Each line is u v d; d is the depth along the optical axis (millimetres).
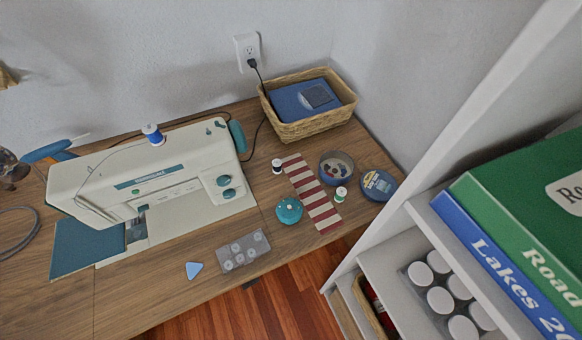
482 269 297
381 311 761
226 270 596
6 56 574
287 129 799
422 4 547
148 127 483
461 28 490
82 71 656
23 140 729
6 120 672
